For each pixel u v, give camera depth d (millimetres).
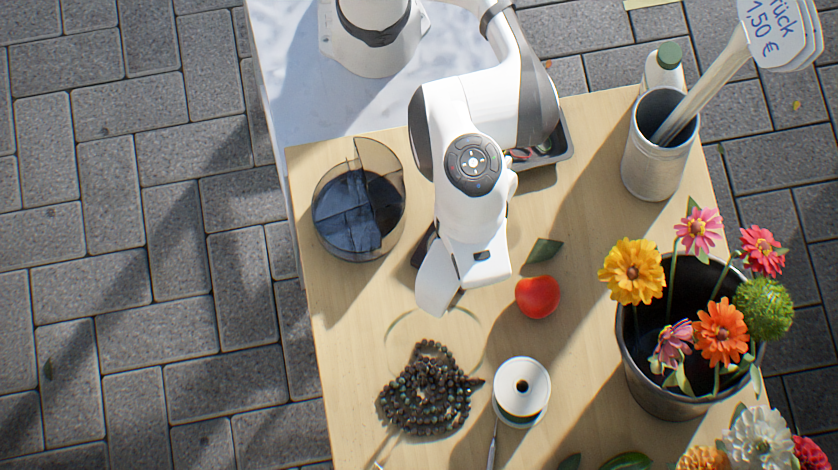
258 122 3811
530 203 2949
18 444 3550
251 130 3805
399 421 2803
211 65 3862
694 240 2621
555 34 3887
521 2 3917
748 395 2825
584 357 2849
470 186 2301
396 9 3091
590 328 2867
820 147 3782
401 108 3218
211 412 3572
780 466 2322
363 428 2807
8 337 3633
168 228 3720
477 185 2302
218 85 3844
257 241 3708
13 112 3828
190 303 3657
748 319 2462
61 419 3569
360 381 2835
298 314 3648
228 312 3650
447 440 2799
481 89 2380
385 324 2871
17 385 3595
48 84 3847
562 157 2953
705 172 2968
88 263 3692
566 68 3855
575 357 2849
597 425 2807
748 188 3748
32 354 3620
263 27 3281
